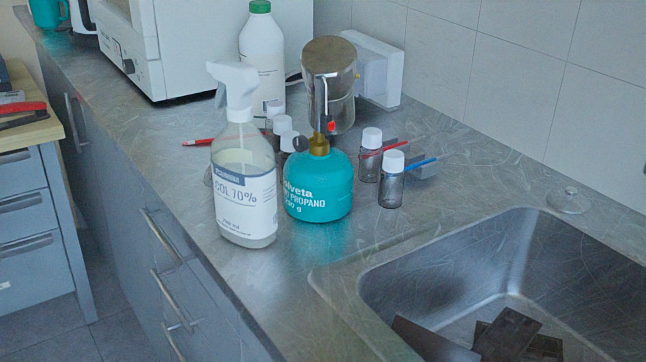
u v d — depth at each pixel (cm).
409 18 124.9
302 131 115.1
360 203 93.1
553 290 94.5
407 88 131.8
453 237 86.9
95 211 188.3
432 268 86.9
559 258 92.2
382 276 81.1
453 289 92.1
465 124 119.5
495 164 104.9
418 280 86.1
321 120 83.6
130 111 121.9
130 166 106.1
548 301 95.8
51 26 169.7
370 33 137.6
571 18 93.1
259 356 86.1
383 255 81.3
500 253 95.8
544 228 93.2
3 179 154.8
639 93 87.2
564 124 99.6
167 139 111.2
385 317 85.0
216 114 121.3
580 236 88.1
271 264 79.6
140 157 104.9
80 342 187.3
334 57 98.8
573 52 94.5
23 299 173.3
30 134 151.2
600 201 94.0
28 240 165.4
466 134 115.2
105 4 137.7
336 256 81.3
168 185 96.8
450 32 116.0
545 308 96.7
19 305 173.5
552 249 92.9
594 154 96.4
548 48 98.2
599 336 89.1
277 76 111.3
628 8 85.1
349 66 97.6
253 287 75.5
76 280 182.8
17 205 157.3
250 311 71.7
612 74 89.9
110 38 139.2
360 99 129.4
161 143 109.7
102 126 118.1
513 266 98.0
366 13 136.8
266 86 111.0
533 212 93.3
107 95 129.0
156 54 119.2
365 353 66.2
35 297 175.3
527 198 94.7
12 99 164.5
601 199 95.3
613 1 86.7
